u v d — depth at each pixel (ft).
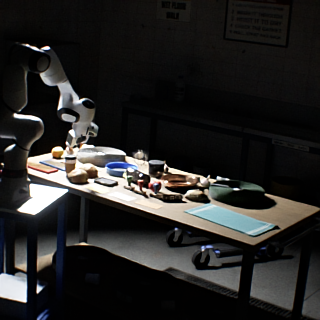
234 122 17.136
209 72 19.004
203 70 19.114
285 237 16.943
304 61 17.185
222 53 18.642
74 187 11.084
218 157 19.273
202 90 19.164
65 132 18.281
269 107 17.946
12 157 10.084
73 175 11.296
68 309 12.421
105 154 12.716
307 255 11.000
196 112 17.824
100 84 21.578
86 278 12.110
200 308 11.104
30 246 9.822
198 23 18.962
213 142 19.297
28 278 9.959
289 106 17.581
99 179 11.495
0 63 18.292
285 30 17.323
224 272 14.589
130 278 12.065
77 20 20.325
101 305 11.428
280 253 15.630
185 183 11.740
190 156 19.871
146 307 11.451
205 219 10.005
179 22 19.338
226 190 10.998
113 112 21.427
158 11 19.726
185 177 11.796
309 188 17.673
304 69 17.221
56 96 18.865
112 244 15.708
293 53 17.337
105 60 21.291
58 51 18.508
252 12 17.821
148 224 17.195
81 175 11.286
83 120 10.804
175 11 19.360
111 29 20.940
